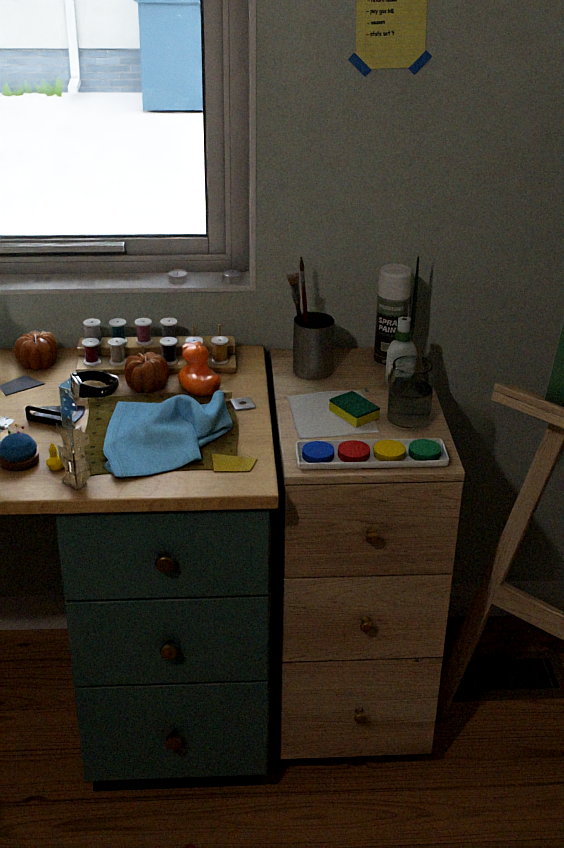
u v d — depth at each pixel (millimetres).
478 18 1977
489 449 2453
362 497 1891
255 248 2173
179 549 1852
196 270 2273
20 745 2309
